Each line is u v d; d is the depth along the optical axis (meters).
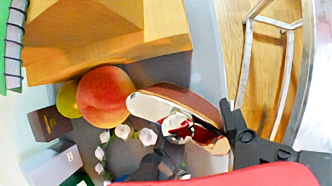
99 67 0.150
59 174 0.192
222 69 0.175
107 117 0.146
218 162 0.197
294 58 0.789
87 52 0.116
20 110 0.192
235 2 0.821
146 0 0.098
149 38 0.103
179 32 0.098
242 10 0.822
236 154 0.058
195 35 0.175
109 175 0.234
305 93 0.238
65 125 0.229
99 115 0.143
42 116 0.182
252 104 0.914
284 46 0.795
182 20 0.096
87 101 0.137
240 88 0.787
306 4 0.212
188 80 0.187
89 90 0.133
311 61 0.220
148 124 0.209
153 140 0.181
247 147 0.058
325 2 0.172
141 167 0.082
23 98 0.203
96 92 0.132
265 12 0.785
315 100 0.223
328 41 0.191
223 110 0.089
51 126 0.196
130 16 0.078
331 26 0.180
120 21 0.075
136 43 0.106
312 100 0.225
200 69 0.181
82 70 0.162
